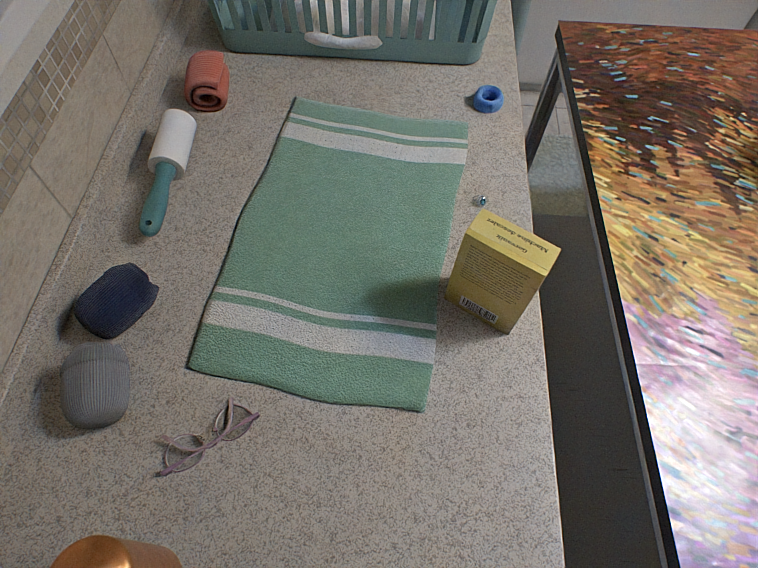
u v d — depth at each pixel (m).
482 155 0.823
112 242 0.721
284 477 0.571
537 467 0.583
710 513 0.602
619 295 0.756
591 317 1.444
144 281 0.634
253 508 0.554
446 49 0.901
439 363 0.643
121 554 0.411
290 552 0.534
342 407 0.612
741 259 0.787
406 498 0.563
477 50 0.906
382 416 0.608
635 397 0.696
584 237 1.583
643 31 1.071
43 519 0.543
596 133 0.915
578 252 1.554
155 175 0.742
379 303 0.679
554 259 0.545
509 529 0.550
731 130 0.929
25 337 0.592
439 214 0.755
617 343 0.777
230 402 0.604
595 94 0.968
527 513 0.559
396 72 0.919
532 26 1.971
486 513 0.558
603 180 0.860
